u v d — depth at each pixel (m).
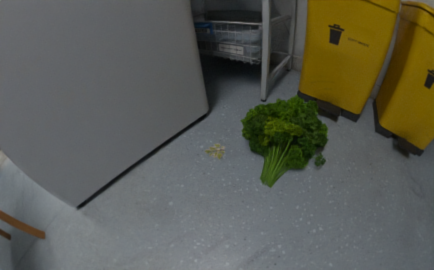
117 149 0.486
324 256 0.300
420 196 0.281
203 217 0.437
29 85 0.212
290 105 0.501
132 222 0.433
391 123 0.461
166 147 0.640
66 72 0.277
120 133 0.471
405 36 0.290
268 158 0.506
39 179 0.300
